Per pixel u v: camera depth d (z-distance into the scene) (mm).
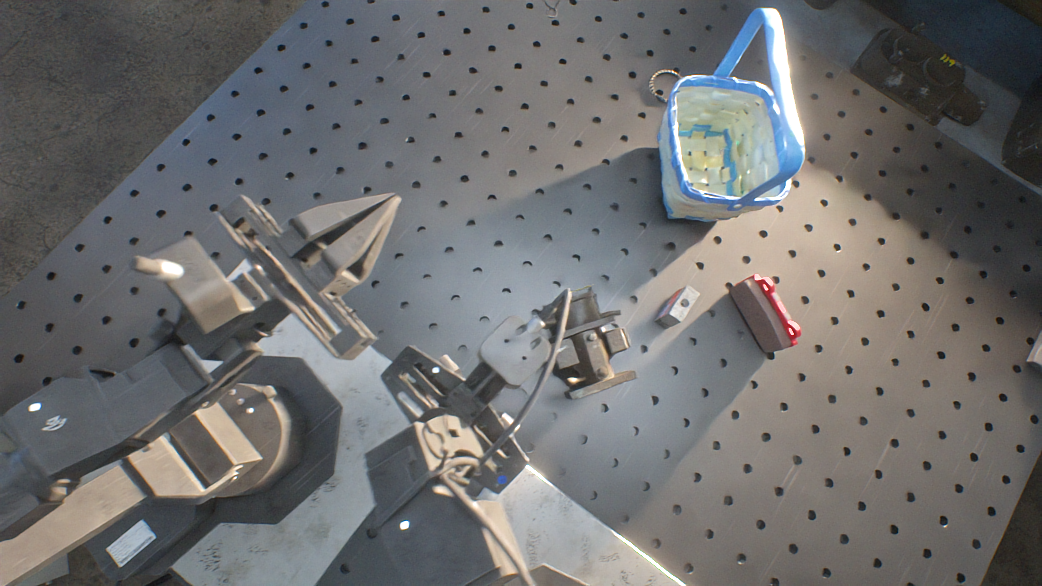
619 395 718
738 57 677
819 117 832
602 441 704
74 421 361
